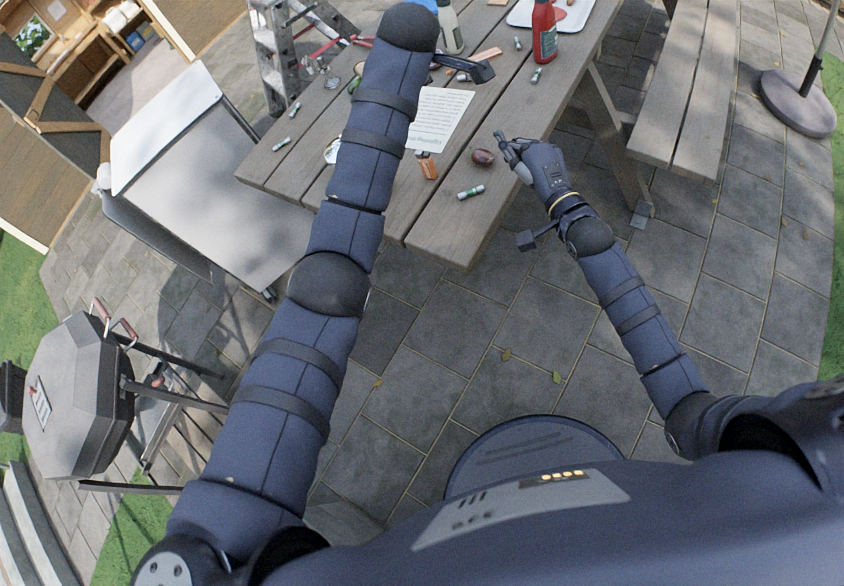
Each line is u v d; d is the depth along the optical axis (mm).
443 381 1395
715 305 1236
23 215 2354
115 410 820
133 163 977
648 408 1178
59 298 2344
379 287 1610
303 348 335
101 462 809
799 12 1687
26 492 1631
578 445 967
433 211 768
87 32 3337
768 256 1235
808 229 1214
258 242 1453
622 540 125
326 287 393
